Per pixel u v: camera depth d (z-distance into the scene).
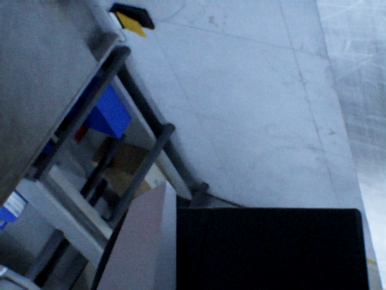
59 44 2.467
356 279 0.136
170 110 3.085
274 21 2.131
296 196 3.174
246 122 2.803
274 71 2.372
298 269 0.141
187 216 0.160
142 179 3.104
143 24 2.527
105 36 2.744
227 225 0.155
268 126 2.735
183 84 2.806
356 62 0.521
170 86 2.882
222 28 2.312
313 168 2.844
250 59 2.386
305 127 2.590
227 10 2.210
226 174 3.384
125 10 2.508
